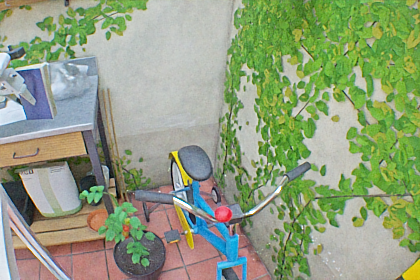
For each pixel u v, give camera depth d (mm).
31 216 957
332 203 652
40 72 561
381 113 463
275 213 978
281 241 946
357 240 561
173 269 1071
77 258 1033
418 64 348
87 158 1216
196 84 1228
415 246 375
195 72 1186
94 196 591
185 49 1096
